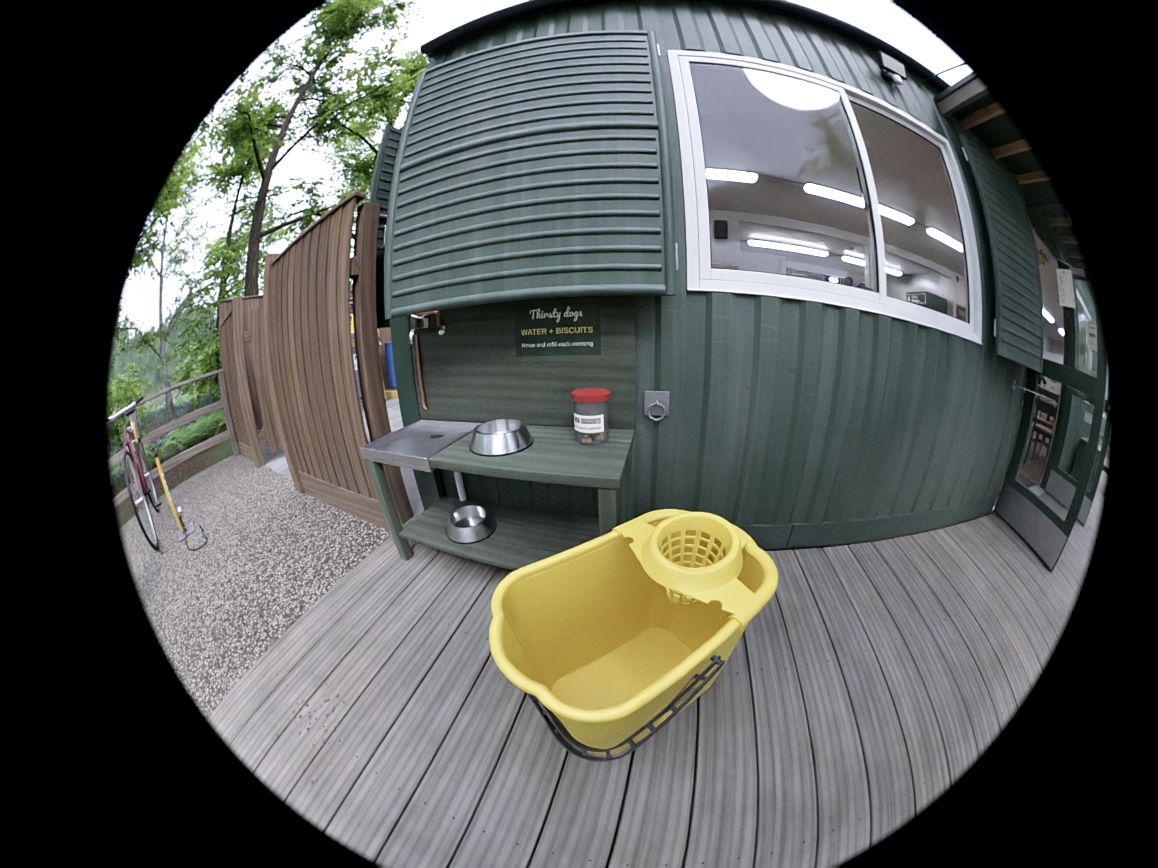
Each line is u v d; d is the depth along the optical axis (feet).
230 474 4.195
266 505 3.551
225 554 1.856
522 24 1.781
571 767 1.188
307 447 3.904
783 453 3.201
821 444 3.081
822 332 2.726
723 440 3.256
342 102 8.558
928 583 2.066
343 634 1.873
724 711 1.586
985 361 2.079
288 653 1.258
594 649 2.127
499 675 1.970
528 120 2.103
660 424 3.328
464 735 1.315
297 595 2.058
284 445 3.980
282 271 2.975
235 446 5.408
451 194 2.375
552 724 1.199
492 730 1.423
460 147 2.177
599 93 1.995
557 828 0.639
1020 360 1.484
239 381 4.209
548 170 2.303
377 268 3.550
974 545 2.142
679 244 2.748
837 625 2.121
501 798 0.829
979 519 2.569
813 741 1.045
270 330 3.344
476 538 3.181
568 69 1.863
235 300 3.545
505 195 2.397
